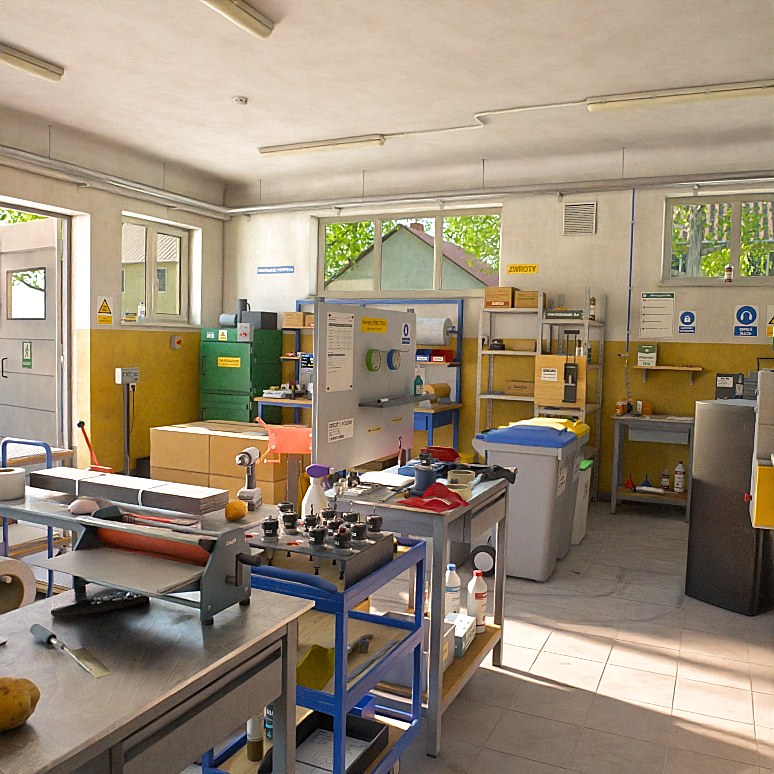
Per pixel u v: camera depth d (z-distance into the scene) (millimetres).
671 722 2730
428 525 2759
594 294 6617
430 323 6958
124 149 6691
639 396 6491
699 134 5775
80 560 1556
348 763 2087
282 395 7249
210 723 1353
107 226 6795
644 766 2435
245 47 4275
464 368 7201
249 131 6048
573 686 3021
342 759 1827
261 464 5085
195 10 3786
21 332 7155
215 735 1369
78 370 6761
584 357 5768
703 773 2393
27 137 5939
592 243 6601
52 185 6200
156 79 4835
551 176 6731
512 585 4297
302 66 4566
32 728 1062
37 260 6925
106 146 6585
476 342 7133
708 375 6231
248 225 8241
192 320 8156
